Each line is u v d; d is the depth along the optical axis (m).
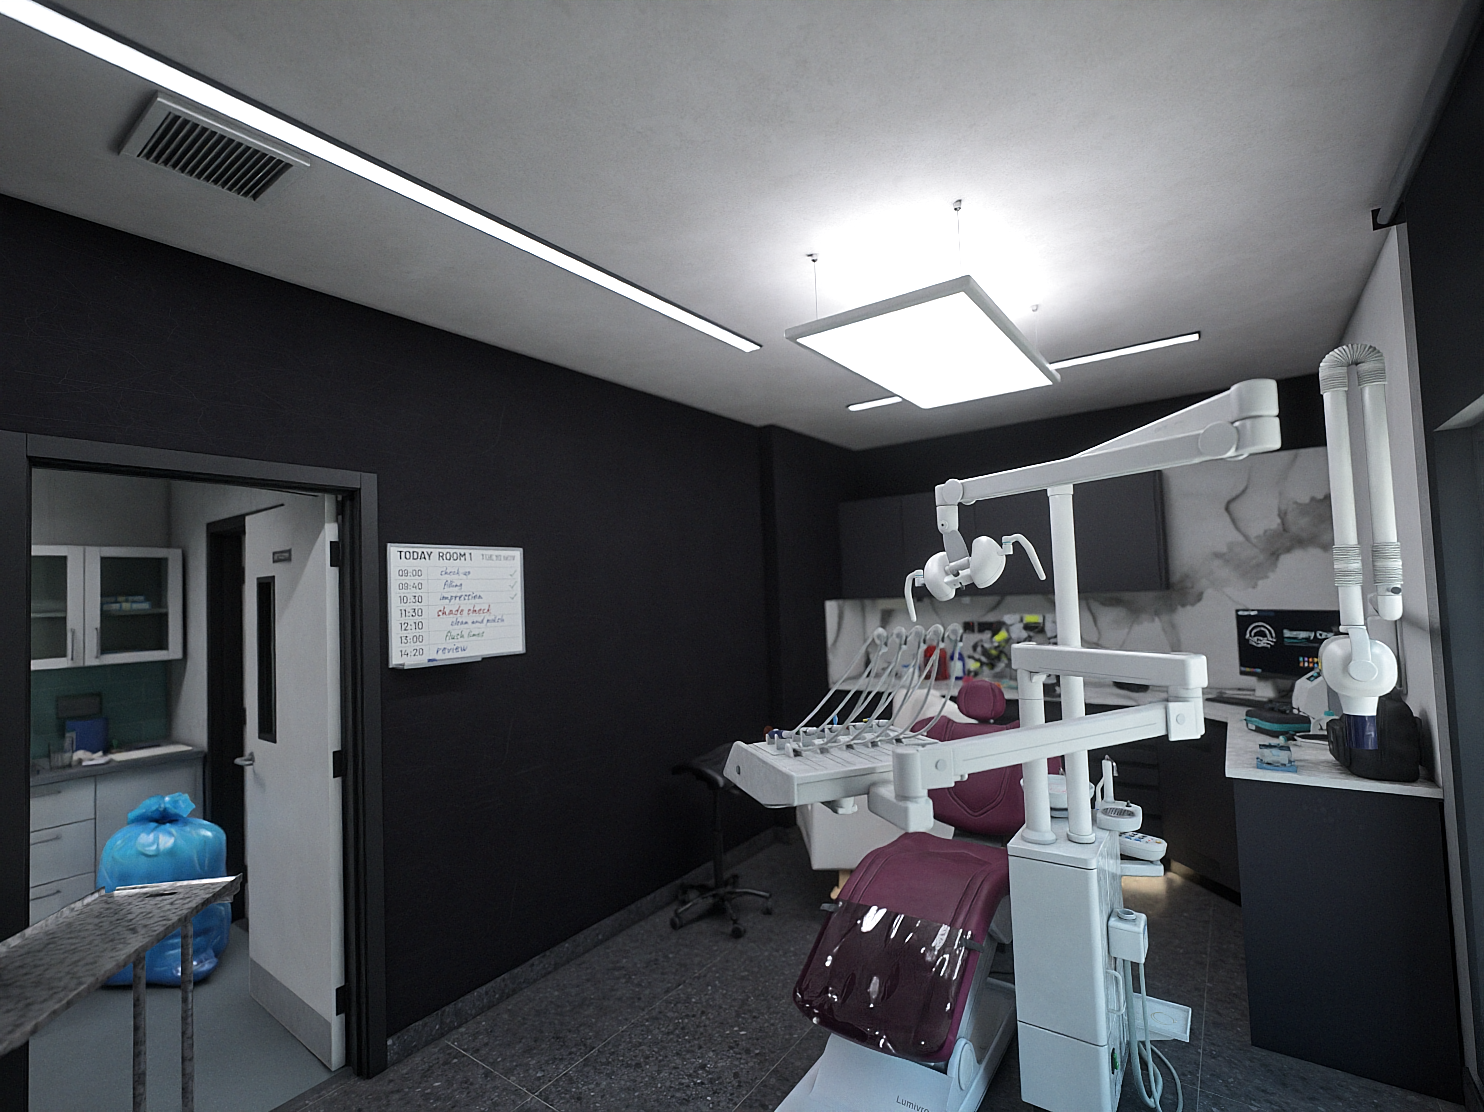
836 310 2.771
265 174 1.765
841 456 5.386
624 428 3.623
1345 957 2.258
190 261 2.129
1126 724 1.641
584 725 3.290
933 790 2.994
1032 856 2.050
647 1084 2.326
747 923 3.432
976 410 4.455
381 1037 2.443
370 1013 2.418
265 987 2.839
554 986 2.939
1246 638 3.847
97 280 1.949
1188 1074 2.274
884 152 1.777
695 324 2.825
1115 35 1.424
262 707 2.917
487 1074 2.406
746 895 3.750
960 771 1.551
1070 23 1.389
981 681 3.049
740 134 1.686
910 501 4.940
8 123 1.552
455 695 2.761
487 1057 2.496
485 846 2.830
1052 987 2.014
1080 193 2.001
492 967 2.825
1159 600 4.334
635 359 3.250
